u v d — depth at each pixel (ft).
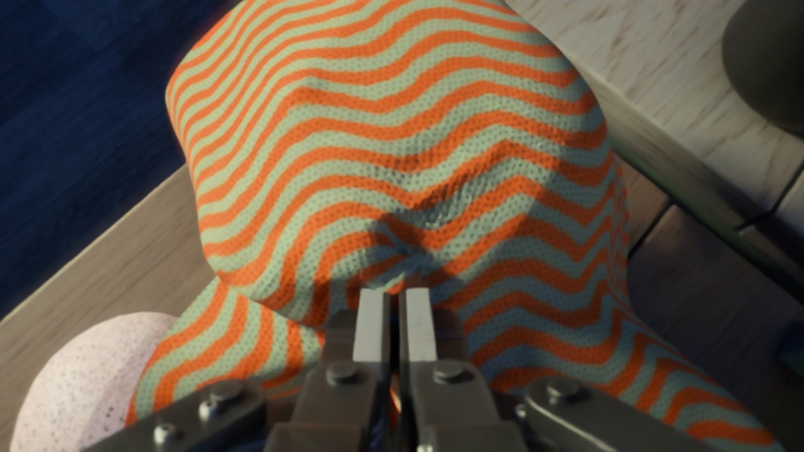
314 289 0.497
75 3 4.159
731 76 0.959
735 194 0.950
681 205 1.111
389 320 0.438
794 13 0.826
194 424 0.319
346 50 0.576
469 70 0.567
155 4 4.213
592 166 0.559
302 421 0.321
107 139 3.871
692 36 1.018
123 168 3.820
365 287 0.508
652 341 0.608
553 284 0.545
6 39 4.028
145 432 0.313
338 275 0.485
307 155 0.534
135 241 0.825
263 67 0.621
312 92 0.554
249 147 0.571
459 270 0.512
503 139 0.538
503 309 0.531
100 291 0.801
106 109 3.935
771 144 0.965
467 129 0.538
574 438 0.316
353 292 0.506
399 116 0.540
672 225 0.904
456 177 0.520
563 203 0.537
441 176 0.518
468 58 0.573
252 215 0.533
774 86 0.900
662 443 0.303
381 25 0.588
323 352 0.422
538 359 0.536
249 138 0.576
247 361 0.559
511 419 0.350
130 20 4.156
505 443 0.277
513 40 0.592
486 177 0.523
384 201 0.503
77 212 3.707
